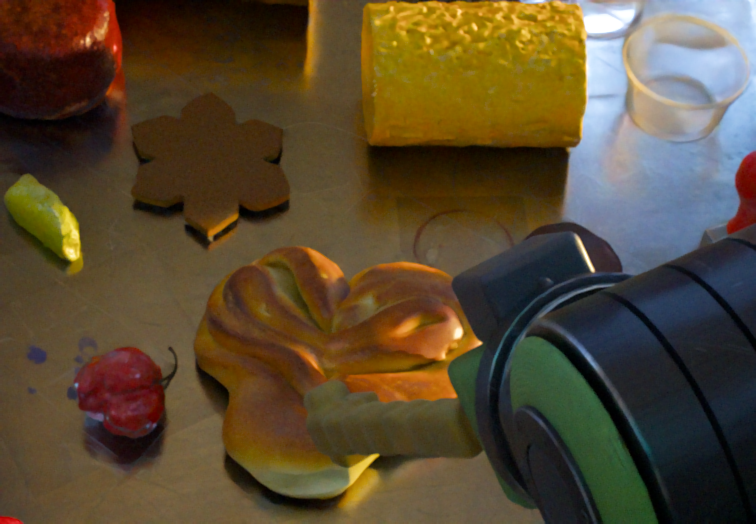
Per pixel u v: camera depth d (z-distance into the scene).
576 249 0.445
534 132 0.921
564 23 0.911
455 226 0.924
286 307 0.828
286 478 0.796
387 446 0.536
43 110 0.940
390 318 0.820
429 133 0.920
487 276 0.441
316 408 0.597
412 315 0.822
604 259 0.904
